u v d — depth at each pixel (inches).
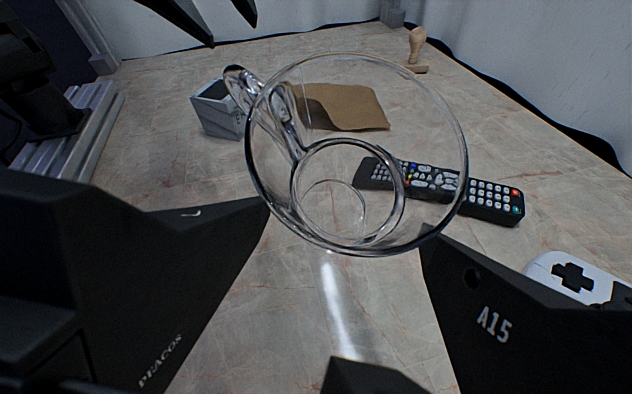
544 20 15.69
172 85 22.09
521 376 2.20
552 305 2.12
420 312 9.36
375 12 29.93
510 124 16.05
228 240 2.99
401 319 9.25
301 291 10.10
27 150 14.45
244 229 3.35
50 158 13.86
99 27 23.48
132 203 13.59
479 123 16.29
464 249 3.27
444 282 3.39
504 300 2.47
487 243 10.96
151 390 2.31
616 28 12.44
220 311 9.79
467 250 3.25
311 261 10.89
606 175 12.99
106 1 22.83
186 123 18.19
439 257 3.58
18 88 13.17
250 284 10.40
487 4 18.46
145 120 18.75
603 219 11.39
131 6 23.43
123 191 14.20
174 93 21.14
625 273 9.84
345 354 8.66
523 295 2.28
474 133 15.69
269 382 8.28
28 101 13.56
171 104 20.02
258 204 3.58
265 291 10.18
